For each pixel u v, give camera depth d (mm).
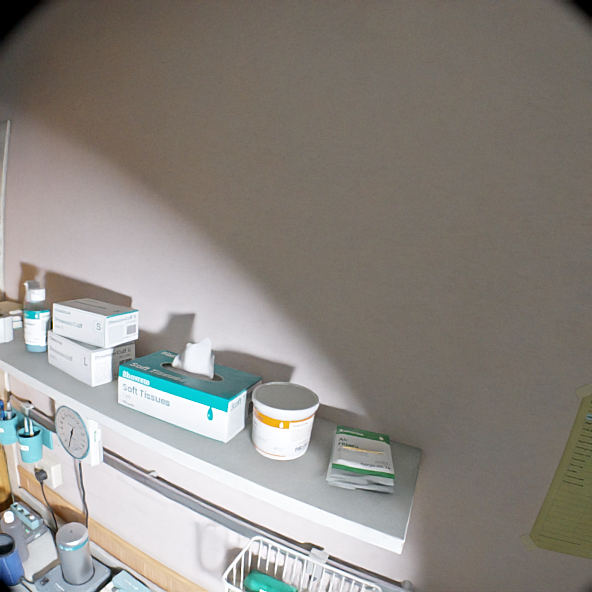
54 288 937
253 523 763
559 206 478
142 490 896
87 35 794
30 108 911
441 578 610
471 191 522
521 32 461
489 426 552
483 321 538
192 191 716
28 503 1135
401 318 586
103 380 672
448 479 587
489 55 484
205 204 708
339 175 597
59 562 961
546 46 451
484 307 535
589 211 463
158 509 882
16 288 1021
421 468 603
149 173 755
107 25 763
